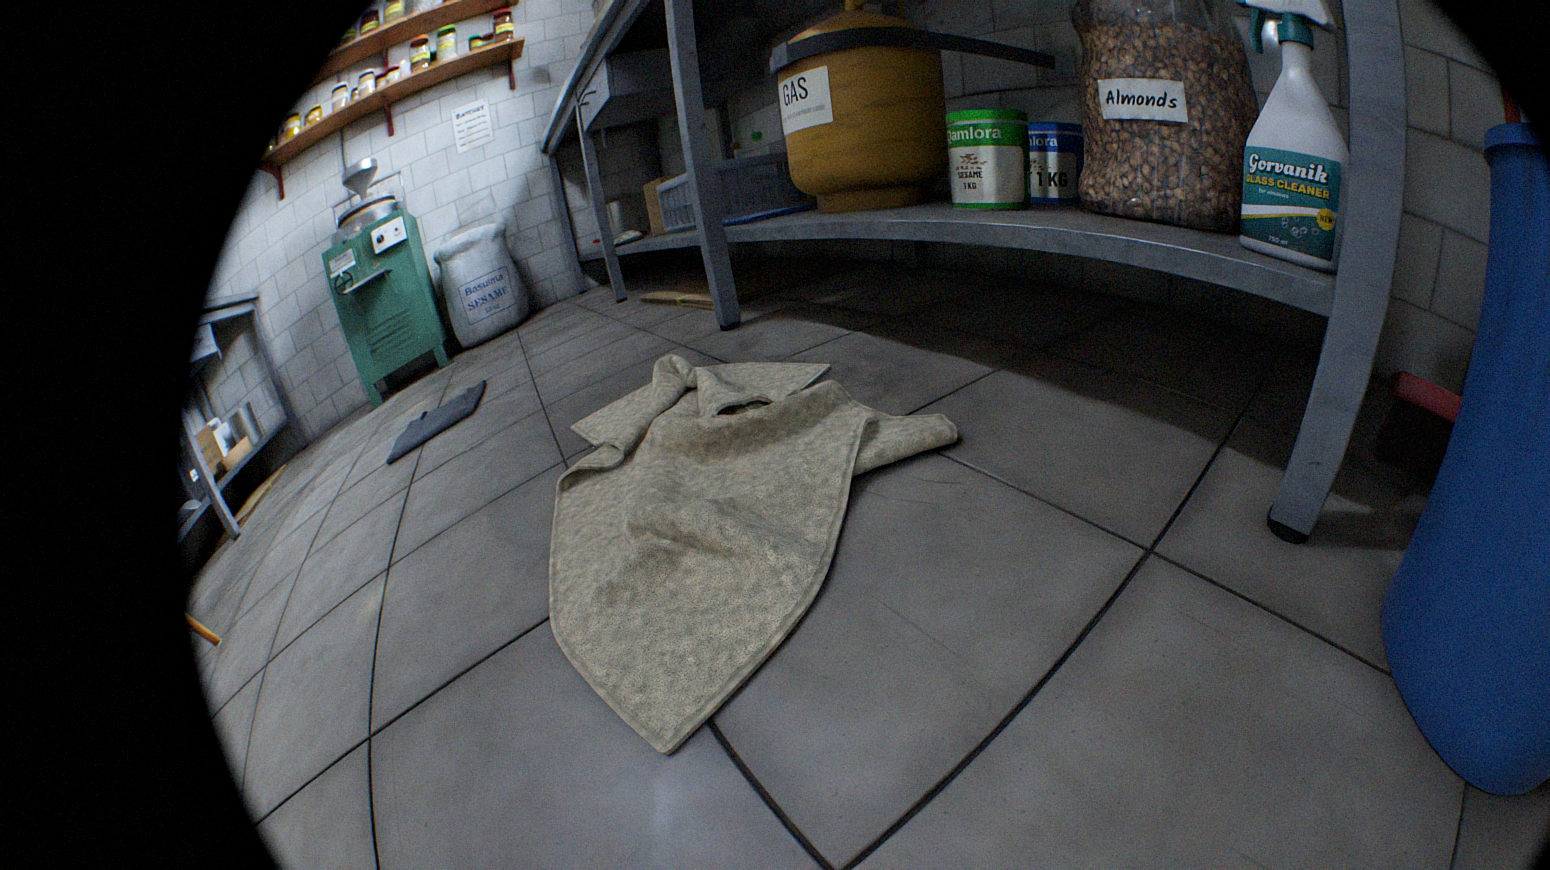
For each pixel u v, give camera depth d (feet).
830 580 1.158
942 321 2.713
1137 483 1.356
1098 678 0.875
